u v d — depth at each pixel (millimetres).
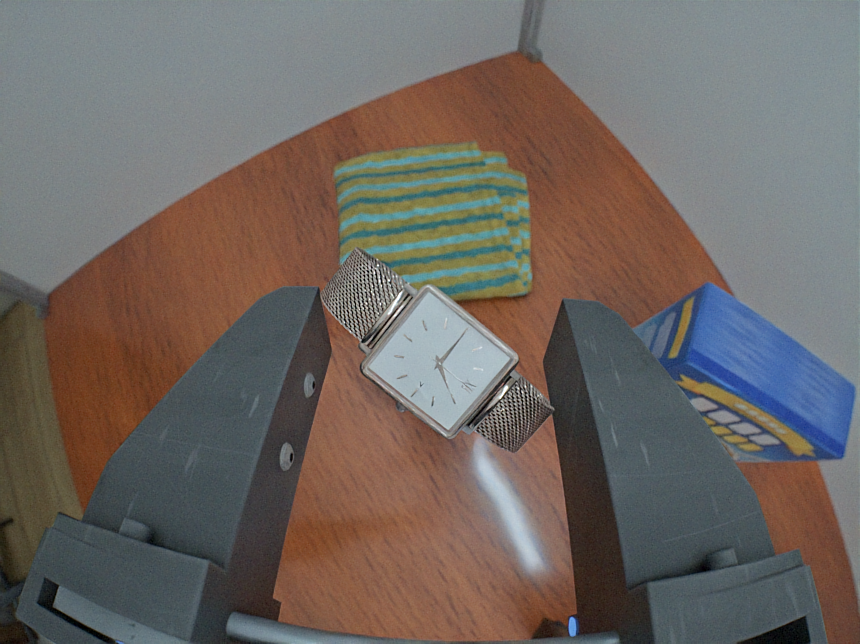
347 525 378
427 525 377
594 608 61
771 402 196
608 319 97
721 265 437
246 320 94
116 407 416
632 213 469
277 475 77
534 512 377
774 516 353
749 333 209
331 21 384
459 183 449
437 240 428
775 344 206
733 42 263
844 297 274
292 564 366
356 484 390
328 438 404
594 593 62
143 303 454
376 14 402
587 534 71
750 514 58
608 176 486
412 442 401
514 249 431
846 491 320
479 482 388
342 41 417
